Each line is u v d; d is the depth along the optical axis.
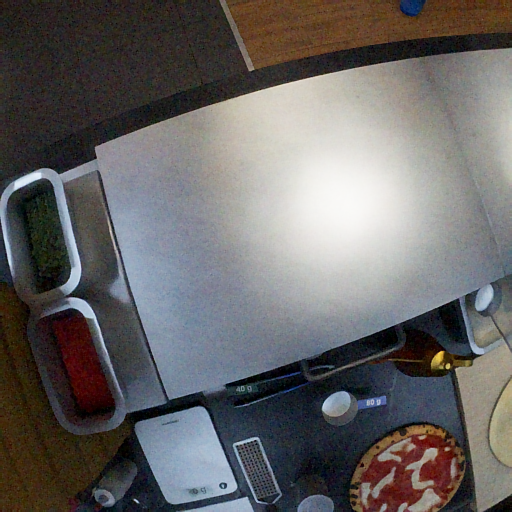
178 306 0.520
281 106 0.542
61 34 1.824
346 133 0.539
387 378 0.784
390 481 0.758
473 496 0.752
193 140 0.538
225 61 1.800
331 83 0.545
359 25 1.823
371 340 0.790
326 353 0.788
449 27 1.831
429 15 1.836
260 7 1.829
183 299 0.521
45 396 0.499
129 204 0.531
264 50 1.806
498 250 0.530
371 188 0.533
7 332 0.461
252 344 0.516
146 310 0.520
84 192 0.528
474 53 0.554
